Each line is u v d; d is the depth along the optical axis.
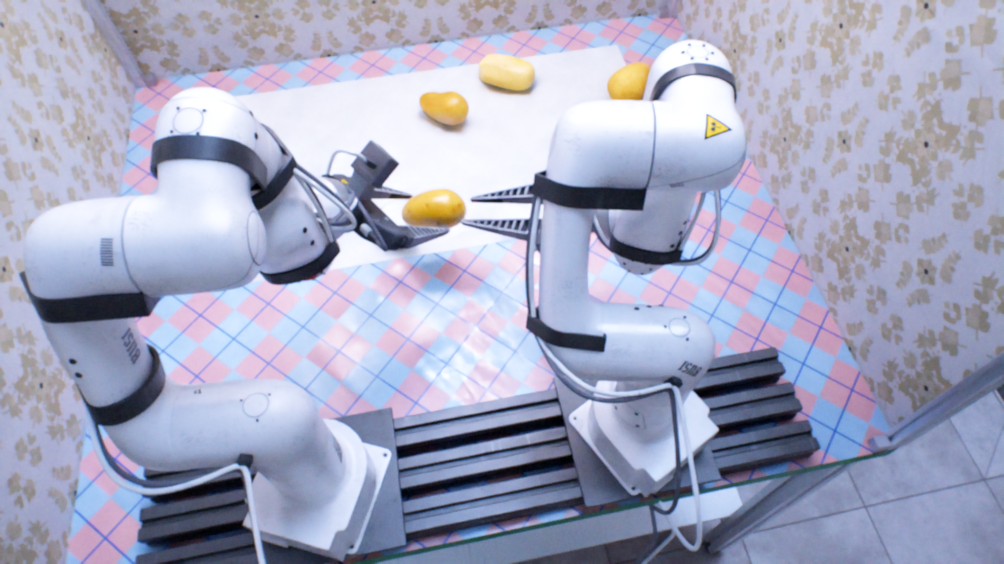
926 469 1.742
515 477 0.894
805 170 1.028
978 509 1.687
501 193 0.960
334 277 1.063
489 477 0.882
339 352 0.993
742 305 1.035
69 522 0.857
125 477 0.576
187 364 0.983
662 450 0.791
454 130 1.233
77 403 0.919
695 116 0.577
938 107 0.747
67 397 0.898
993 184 0.692
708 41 1.281
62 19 1.055
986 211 0.706
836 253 0.984
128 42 1.231
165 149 0.498
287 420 0.606
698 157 0.574
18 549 0.756
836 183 0.956
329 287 1.053
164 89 1.294
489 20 1.346
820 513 1.683
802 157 1.030
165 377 0.617
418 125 1.240
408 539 0.845
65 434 0.880
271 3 1.222
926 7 0.740
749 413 0.899
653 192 0.706
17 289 0.831
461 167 1.185
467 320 1.021
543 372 0.975
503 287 1.053
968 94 0.704
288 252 0.641
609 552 1.634
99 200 0.505
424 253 1.087
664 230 0.734
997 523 1.669
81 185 1.028
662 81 0.621
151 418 0.590
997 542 1.645
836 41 0.903
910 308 0.847
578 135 0.579
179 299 1.042
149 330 1.013
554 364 0.647
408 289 1.051
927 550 1.636
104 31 1.183
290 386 0.630
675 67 0.617
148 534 0.817
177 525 0.823
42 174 0.928
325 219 0.673
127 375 0.567
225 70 1.322
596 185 0.592
